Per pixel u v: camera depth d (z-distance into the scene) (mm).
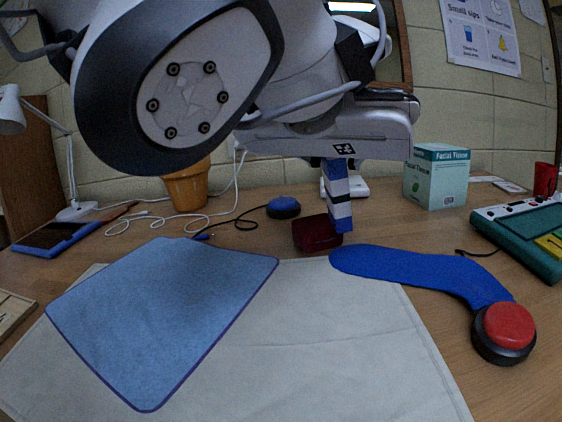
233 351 219
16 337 196
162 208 671
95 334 230
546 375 95
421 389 147
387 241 385
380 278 295
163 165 114
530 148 683
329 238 382
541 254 209
